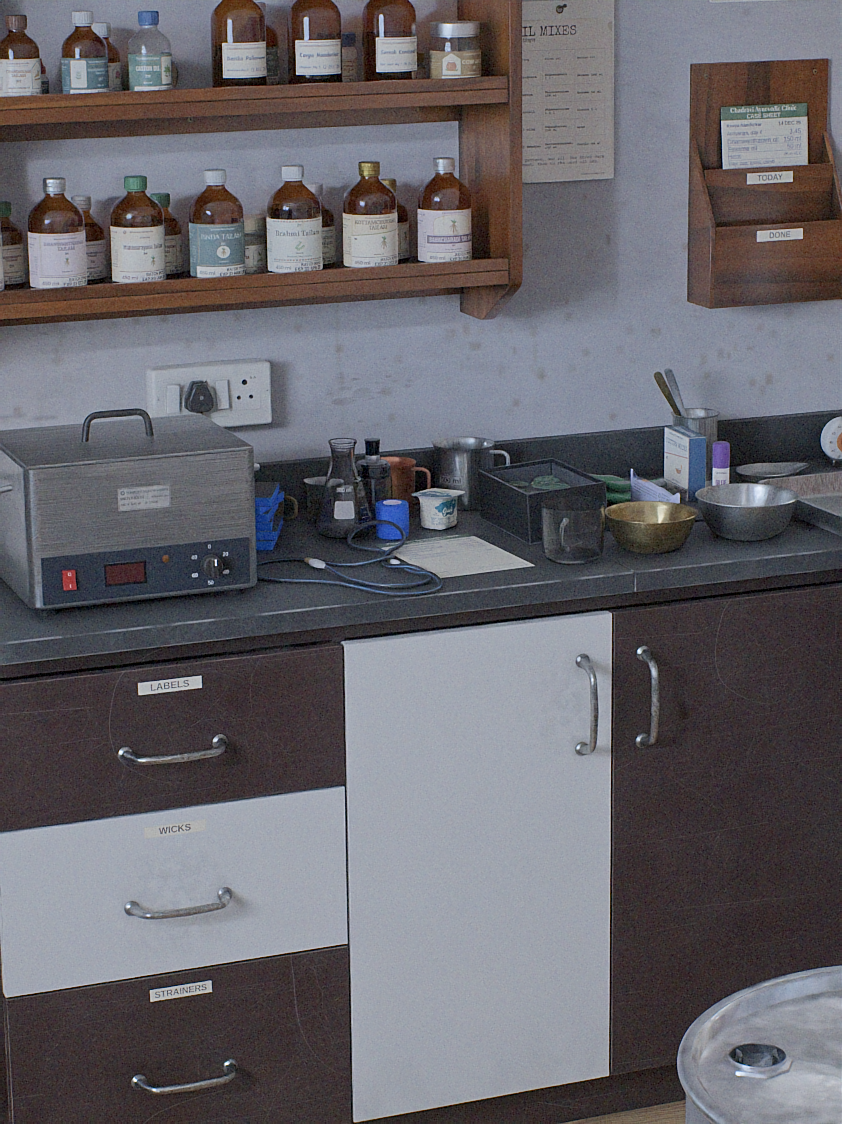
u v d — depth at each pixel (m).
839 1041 2.521
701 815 3.840
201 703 3.520
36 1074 3.556
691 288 4.212
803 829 3.909
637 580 3.686
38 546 3.450
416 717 3.639
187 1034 3.623
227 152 3.908
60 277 3.685
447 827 3.695
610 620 3.714
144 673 3.482
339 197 3.986
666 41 4.120
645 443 4.244
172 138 3.874
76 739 3.469
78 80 3.641
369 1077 3.741
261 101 3.705
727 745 3.829
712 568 3.725
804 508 3.933
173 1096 3.637
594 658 3.718
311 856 3.630
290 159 3.945
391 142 3.996
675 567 3.704
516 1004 3.800
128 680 3.476
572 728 3.731
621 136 4.129
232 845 3.583
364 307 4.040
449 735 3.664
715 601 3.768
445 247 3.883
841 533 3.849
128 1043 3.594
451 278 3.867
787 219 4.215
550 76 4.058
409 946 3.716
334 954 3.677
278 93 3.711
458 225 3.880
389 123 3.970
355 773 3.625
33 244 3.685
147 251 3.722
